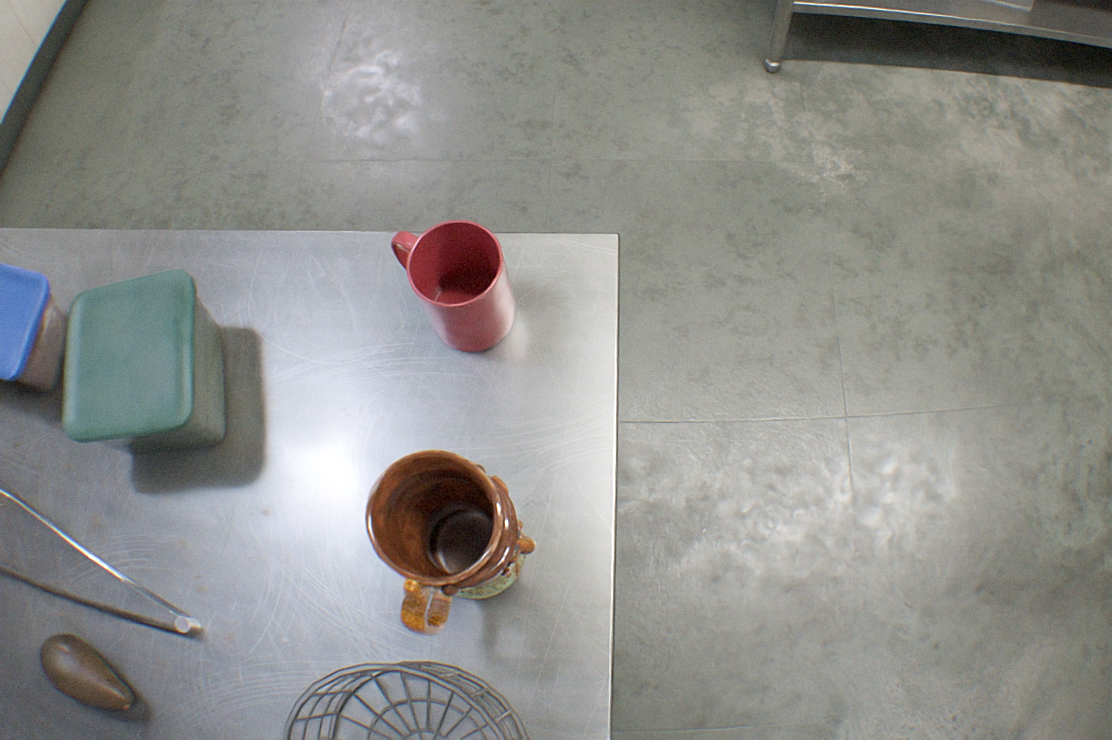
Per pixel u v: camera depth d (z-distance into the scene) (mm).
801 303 1531
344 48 1945
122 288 616
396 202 1686
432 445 645
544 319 704
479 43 1927
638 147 1741
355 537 601
